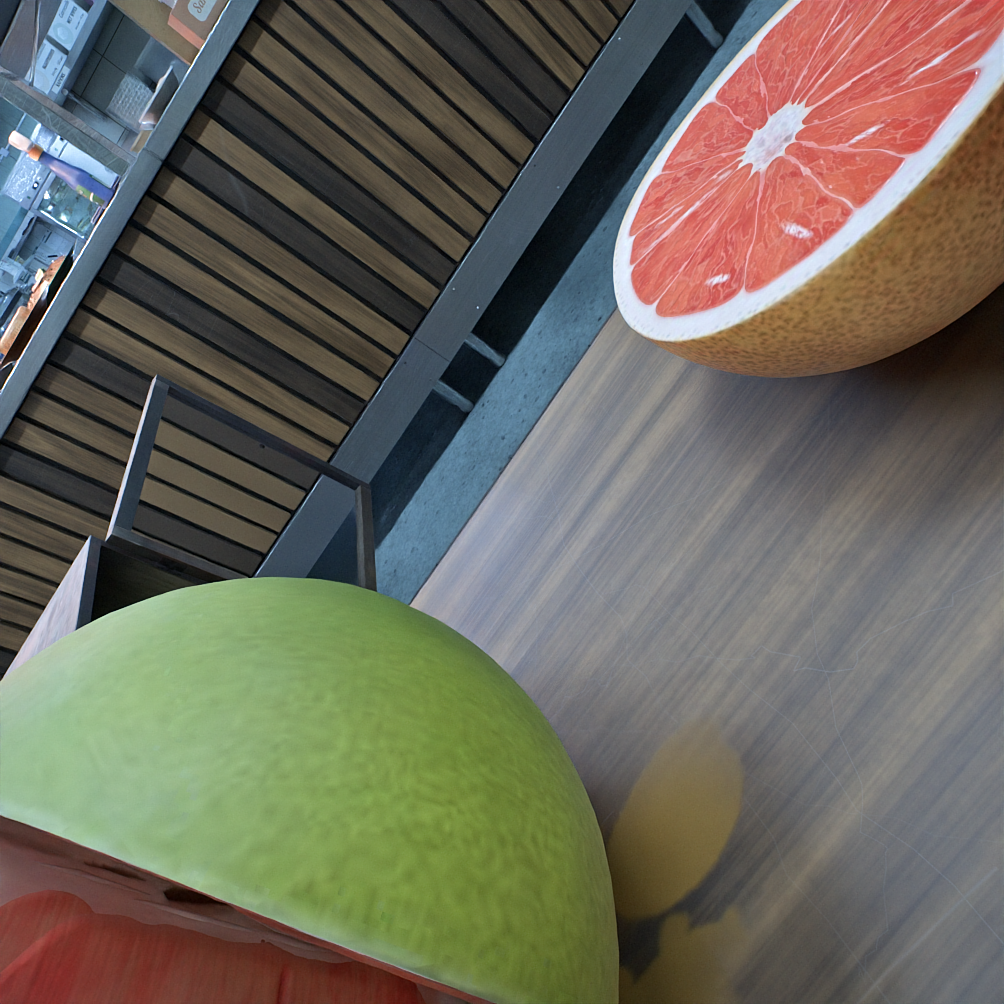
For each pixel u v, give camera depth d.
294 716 0.112
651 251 0.185
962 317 0.168
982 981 0.117
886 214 0.121
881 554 0.158
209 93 1.400
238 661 0.119
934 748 0.134
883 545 0.158
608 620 0.207
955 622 0.141
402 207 1.616
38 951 0.124
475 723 0.127
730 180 0.169
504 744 0.128
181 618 0.131
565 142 1.697
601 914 0.128
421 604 0.282
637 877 0.166
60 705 0.114
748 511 0.188
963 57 0.123
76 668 0.122
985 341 0.161
